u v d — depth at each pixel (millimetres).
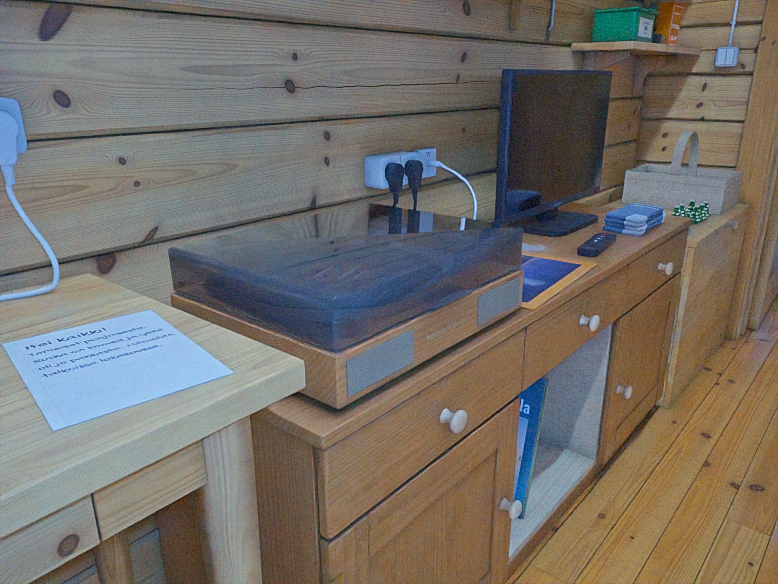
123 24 831
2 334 642
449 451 892
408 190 1398
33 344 612
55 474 415
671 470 1617
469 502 986
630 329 1452
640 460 1660
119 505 517
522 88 1314
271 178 1080
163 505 552
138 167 889
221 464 578
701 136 2315
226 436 576
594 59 1902
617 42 1762
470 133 1531
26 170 777
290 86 1070
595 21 1812
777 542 1367
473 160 1568
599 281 1225
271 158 1070
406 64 1292
